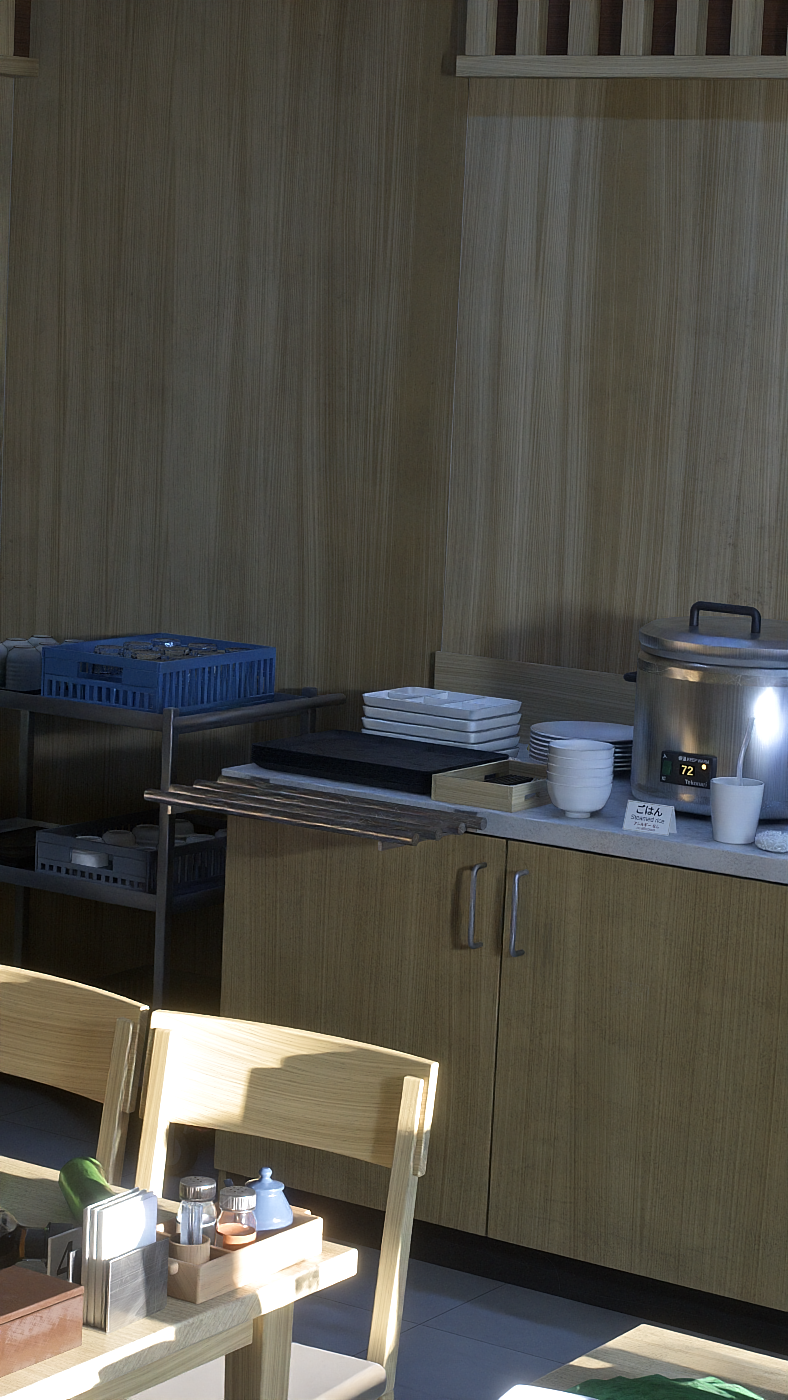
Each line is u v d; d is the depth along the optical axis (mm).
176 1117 3924
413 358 6038
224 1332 3189
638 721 5287
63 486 6573
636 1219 5116
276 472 6252
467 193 5932
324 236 6131
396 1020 5355
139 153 6374
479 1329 5128
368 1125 3796
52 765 6664
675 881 5014
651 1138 5085
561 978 5155
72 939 6678
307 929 5446
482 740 5647
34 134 6528
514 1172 5245
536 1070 5201
